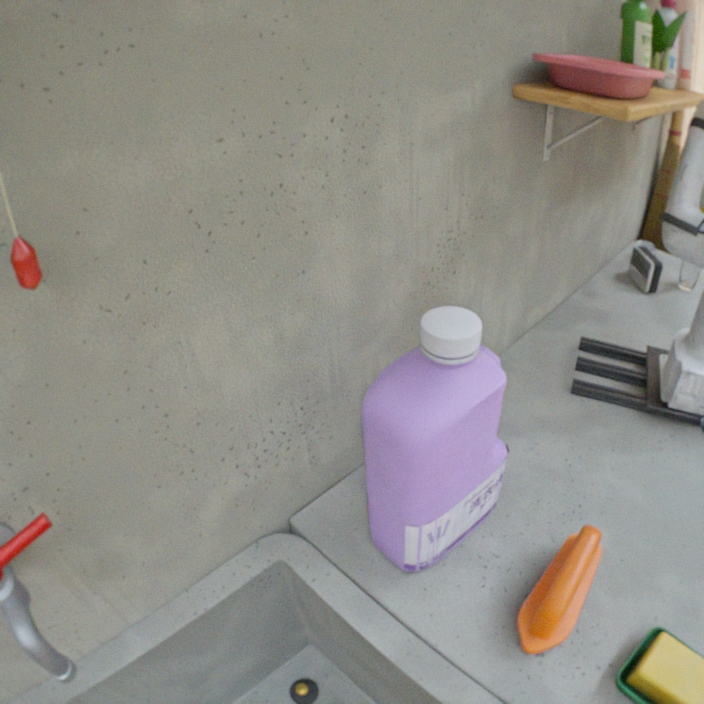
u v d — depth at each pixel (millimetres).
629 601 490
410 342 664
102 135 289
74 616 418
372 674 560
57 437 350
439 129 534
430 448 423
